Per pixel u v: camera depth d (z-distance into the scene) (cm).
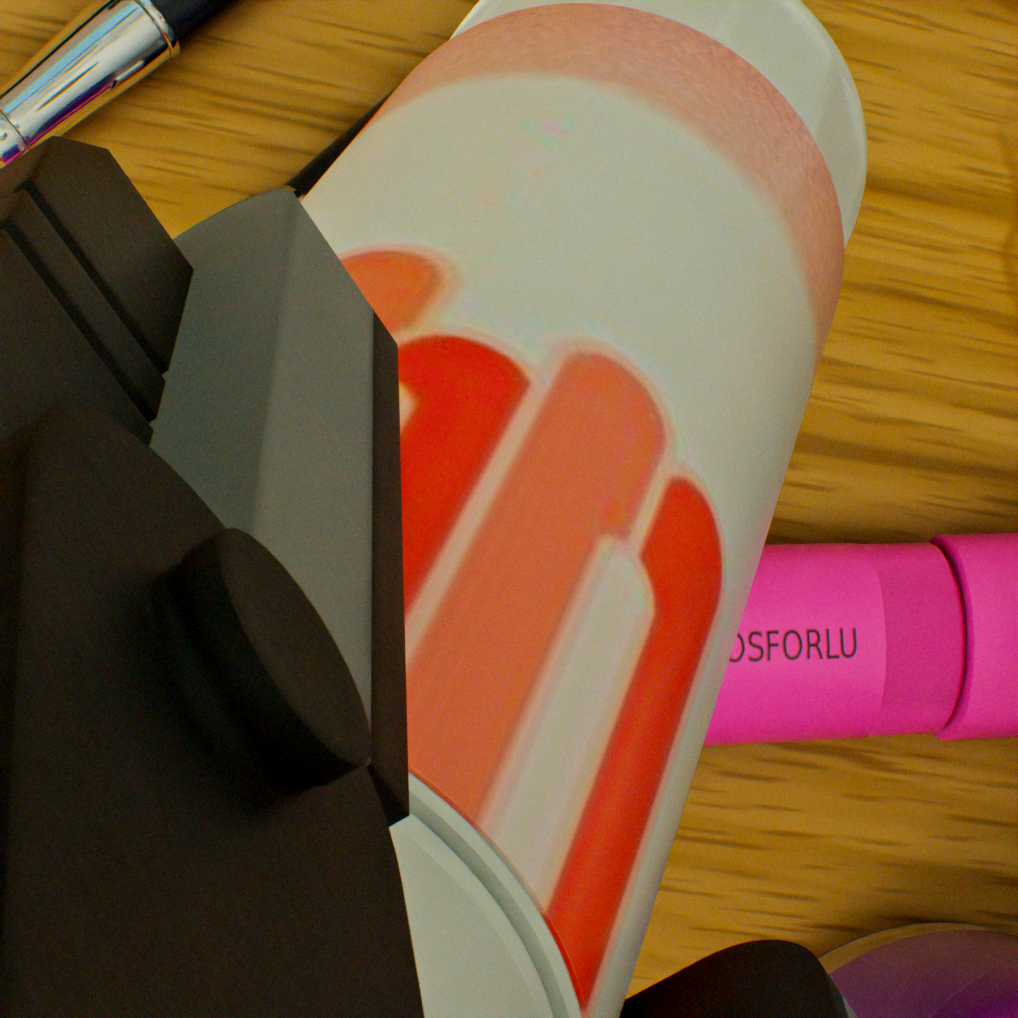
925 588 28.7
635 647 9.3
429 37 28.3
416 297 10.3
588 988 8.2
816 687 28.1
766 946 9.7
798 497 29.7
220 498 5.7
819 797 29.8
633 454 10.1
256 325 6.9
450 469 9.2
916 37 30.2
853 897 29.9
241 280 7.4
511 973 7.8
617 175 11.8
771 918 29.6
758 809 29.5
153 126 27.3
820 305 13.3
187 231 8.5
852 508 29.9
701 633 10.1
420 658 8.2
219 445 6.1
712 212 12.1
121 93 26.6
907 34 30.2
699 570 10.2
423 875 7.7
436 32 28.3
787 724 28.3
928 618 28.6
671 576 9.9
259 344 6.7
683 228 11.8
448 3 28.3
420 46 28.2
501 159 11.7
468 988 7.6
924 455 30.2
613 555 9.5
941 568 28.9
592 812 8.5
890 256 30.1
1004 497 30.6
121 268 7.1
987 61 30.5
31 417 5.7
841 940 29.9
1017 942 27.4
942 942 27.5
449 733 8.1
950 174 30.4
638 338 10.7
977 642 28.6
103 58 26.1
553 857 8.2
